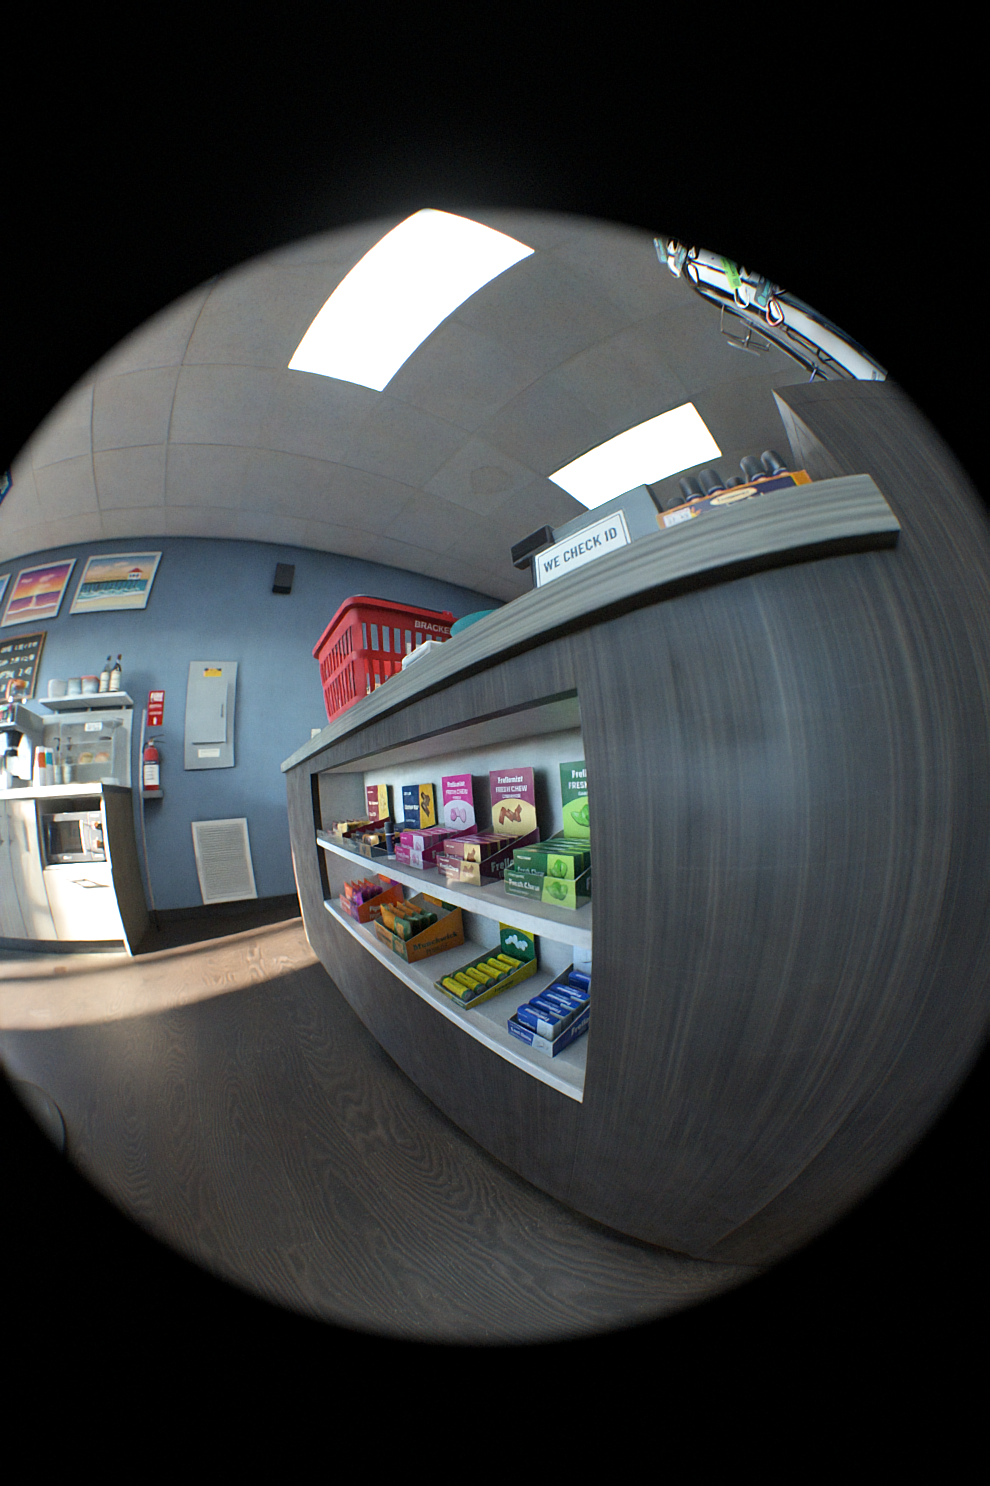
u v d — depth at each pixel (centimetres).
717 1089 14.9
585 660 24.5
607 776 23.7
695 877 18.8
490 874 42.3
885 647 8.8
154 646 154.1
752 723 15.8
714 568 14.8
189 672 172.6
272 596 212.0
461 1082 42.1
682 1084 17.3
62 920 70.6
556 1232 20.8
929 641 6.2
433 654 36.6
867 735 10.4
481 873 41.4
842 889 11.4
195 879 171.2
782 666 14.0
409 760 79.4
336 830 87.2
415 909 68.3
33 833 64.2
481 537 253.2
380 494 186.1
